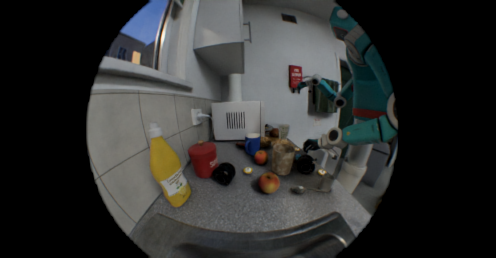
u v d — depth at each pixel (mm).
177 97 315
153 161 135
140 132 161
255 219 155
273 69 956
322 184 191
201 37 362
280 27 783
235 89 653
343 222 80
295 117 1100
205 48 399
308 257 86
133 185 116
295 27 760
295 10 653
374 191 416
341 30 131
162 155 152
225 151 490
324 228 93
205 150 277
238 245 100
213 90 785
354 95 177
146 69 147
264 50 895
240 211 177
